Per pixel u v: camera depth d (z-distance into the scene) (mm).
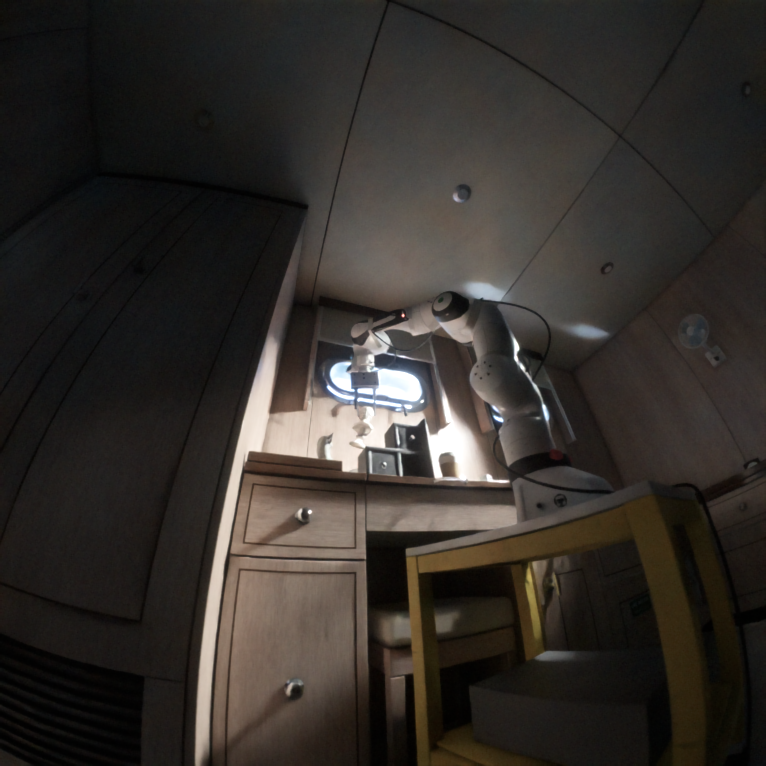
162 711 259
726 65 460
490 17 621
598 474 1652
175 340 607
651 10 432
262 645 444
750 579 644
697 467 1239
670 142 849
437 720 377
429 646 454
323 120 931
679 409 1399
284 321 1191
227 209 1000
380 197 1192
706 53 468
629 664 311
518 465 549
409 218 1273
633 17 486
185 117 854
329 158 1050
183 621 341
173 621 336
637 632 643
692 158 874
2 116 380
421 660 439
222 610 458
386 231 1325
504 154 1028
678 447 1371
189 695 285
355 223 1288
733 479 829
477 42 698
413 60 764
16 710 223
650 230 1229
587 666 362
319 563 563
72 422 433
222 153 991
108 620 302
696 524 375
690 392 1343
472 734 360
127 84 697
